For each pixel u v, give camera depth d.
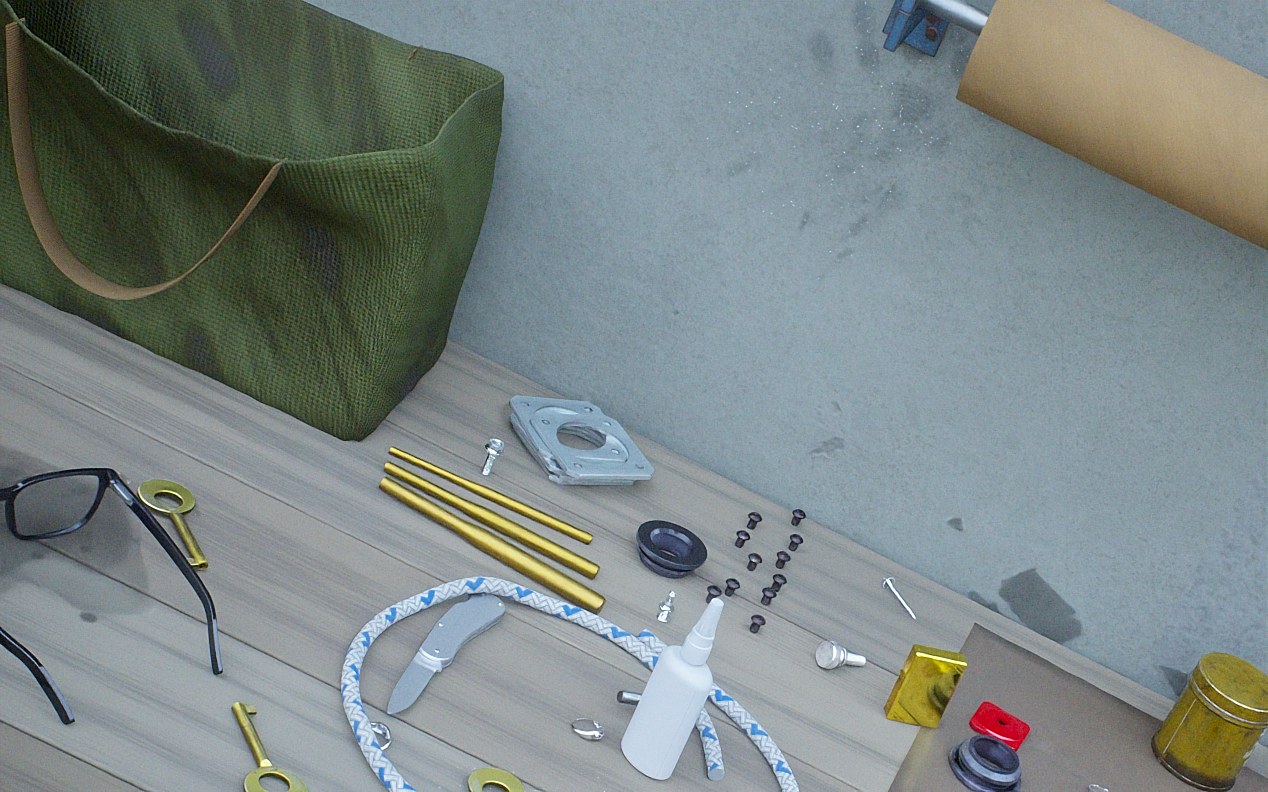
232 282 1.565
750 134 1.635
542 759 1.367
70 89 1.496
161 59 1.641
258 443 1.529
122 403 1.506
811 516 1.747
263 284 1.560
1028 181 1.600
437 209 1.496
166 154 1.521
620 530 1.614
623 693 1.423
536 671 1.438
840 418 1.708
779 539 1.691
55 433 1.451
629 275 1.702
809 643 1.589
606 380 1.742
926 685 1.537
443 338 1.672
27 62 1.502
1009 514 1.707
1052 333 1.641
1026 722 1.613
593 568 1.544
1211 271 1.595
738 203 1.659
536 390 1.733
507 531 1.547
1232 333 1.610
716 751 1.424
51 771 1.205
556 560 1.547
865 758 1.500
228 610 1.370
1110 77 1.425
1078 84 1.428
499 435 1.657
